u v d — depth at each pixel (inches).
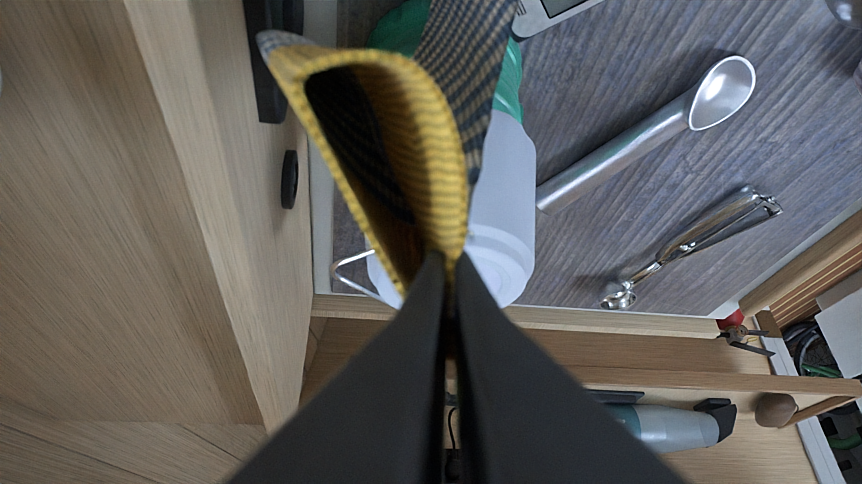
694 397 42.54
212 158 6.90
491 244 9.23
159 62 5.69
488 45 6.35
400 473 1.97
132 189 9.17
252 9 7.24
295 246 15.73
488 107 5.81
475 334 2.90
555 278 23.43
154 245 10.56
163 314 12.99
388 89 4.10
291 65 3.37
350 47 13.63
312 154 16.92
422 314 3.13
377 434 2.17
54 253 10.73
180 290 12.05
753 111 15.68
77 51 6.92
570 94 15.02
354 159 5.23
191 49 5.57
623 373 38.24
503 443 2.11
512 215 9.62
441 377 3.39
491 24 6.50
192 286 11.91
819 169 17.85
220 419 20.05
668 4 12.83
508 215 9.55
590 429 2.17
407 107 3.99
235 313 10.47
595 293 24.63
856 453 103.42
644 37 13.56
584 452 2.05
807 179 18.26
